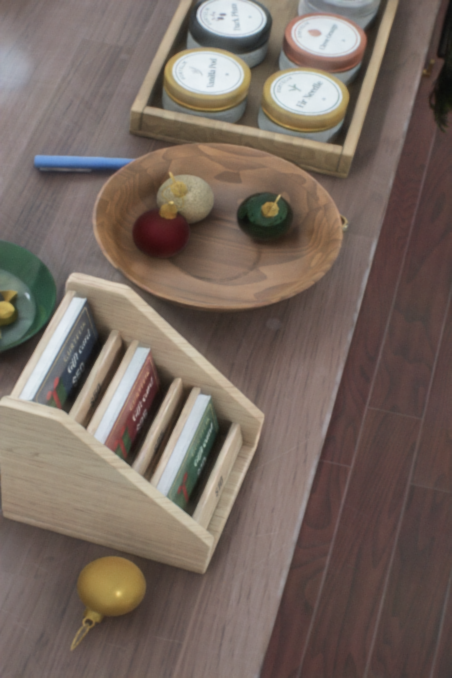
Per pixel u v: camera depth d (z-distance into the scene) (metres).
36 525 0.930
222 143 1.147
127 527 0.895
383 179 1.154
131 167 1.065
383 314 2.237
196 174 1.092
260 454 0.983
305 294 1.073
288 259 1.058
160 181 1.084
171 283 1.036
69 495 0.882
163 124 1.143
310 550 1.968
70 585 0.909
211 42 1.181
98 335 0.906
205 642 0.893
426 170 2.440
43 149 1.142
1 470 0.880
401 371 2.171
